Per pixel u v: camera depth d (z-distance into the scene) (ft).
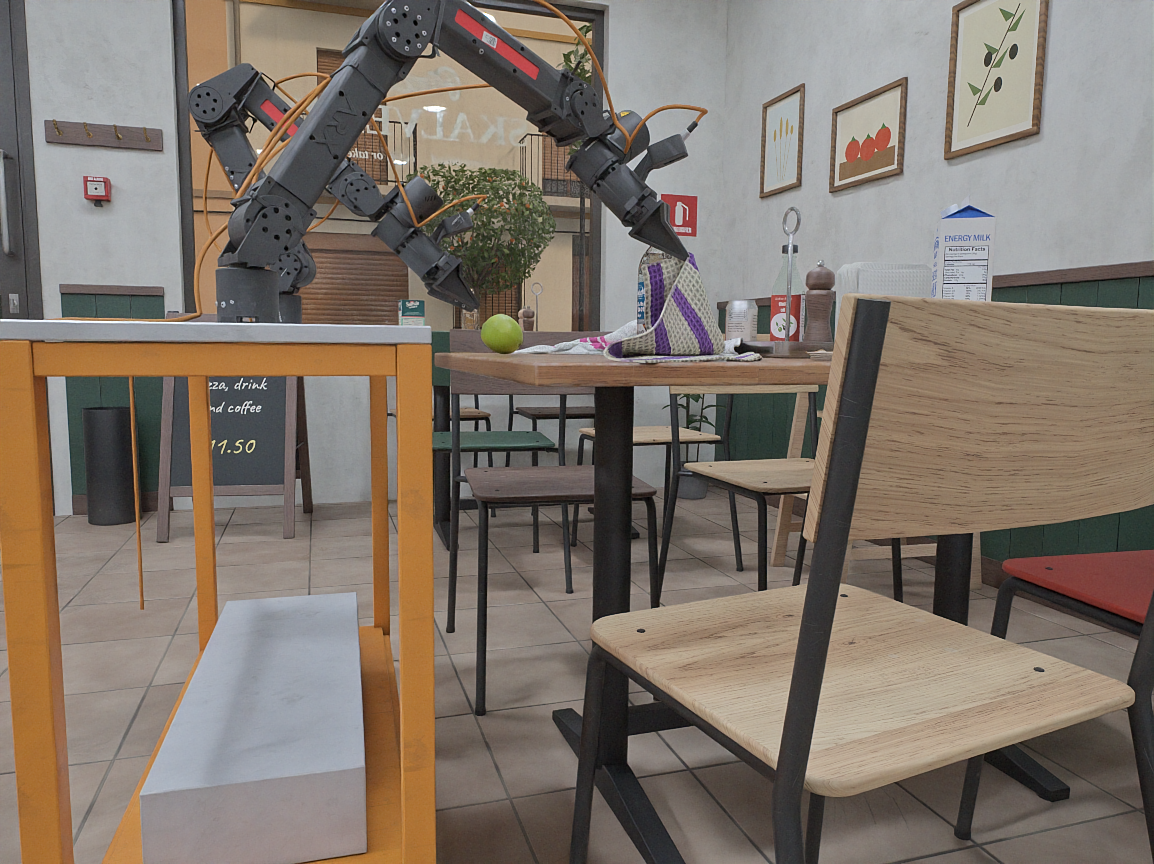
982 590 8.529
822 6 11.343
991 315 1.762
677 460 7.043
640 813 4.154
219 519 11.520
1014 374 1.833
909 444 1.783
